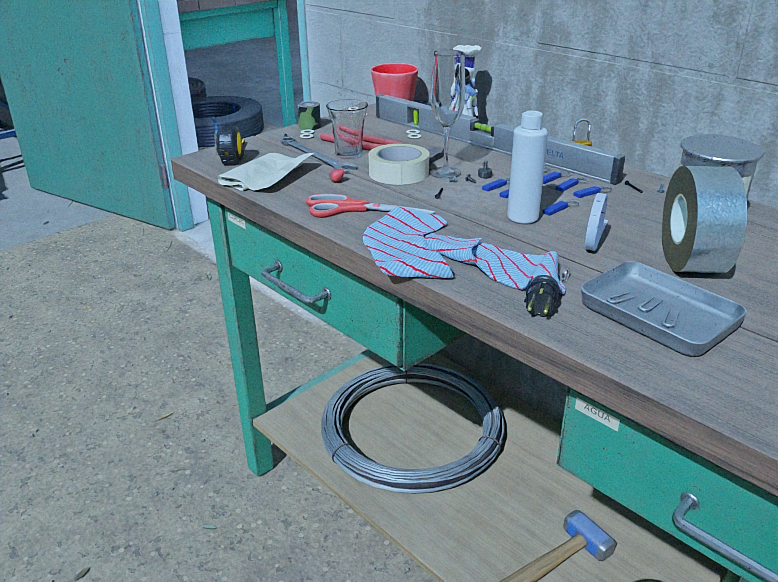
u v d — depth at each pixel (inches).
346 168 51.30
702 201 33.95
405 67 63.97
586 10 50.50
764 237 41.00
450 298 35.52
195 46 119.81
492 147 54.45
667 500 32.02
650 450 31.72
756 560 29.57
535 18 53.89
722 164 38.77
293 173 50.60
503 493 56.61
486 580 49.51
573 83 53.49
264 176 49.04
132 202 118.69
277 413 65.44
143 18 100.29
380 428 63.53
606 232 41.72
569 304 34.69
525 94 57.10
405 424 63.97
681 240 36.16
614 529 53.27
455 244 39.25
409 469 56.77
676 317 33.05
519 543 52.28
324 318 48.59
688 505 30.59
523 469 58.91
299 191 47.64
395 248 39.69
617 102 51.42
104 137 114.95
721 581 49.06
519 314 33.94
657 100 49.10
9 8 113.36
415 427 63.60
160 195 113.85
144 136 109.49
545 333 32.50
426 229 41.66
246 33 125.72
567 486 57.18
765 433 26.43
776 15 41.60
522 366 68.77
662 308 34.06
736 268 37.74
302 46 75.97
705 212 33.88
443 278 37.07
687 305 34.28
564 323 33.21
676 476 31.15
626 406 29.66
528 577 48.27
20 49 116.59
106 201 122.59
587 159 48.92
